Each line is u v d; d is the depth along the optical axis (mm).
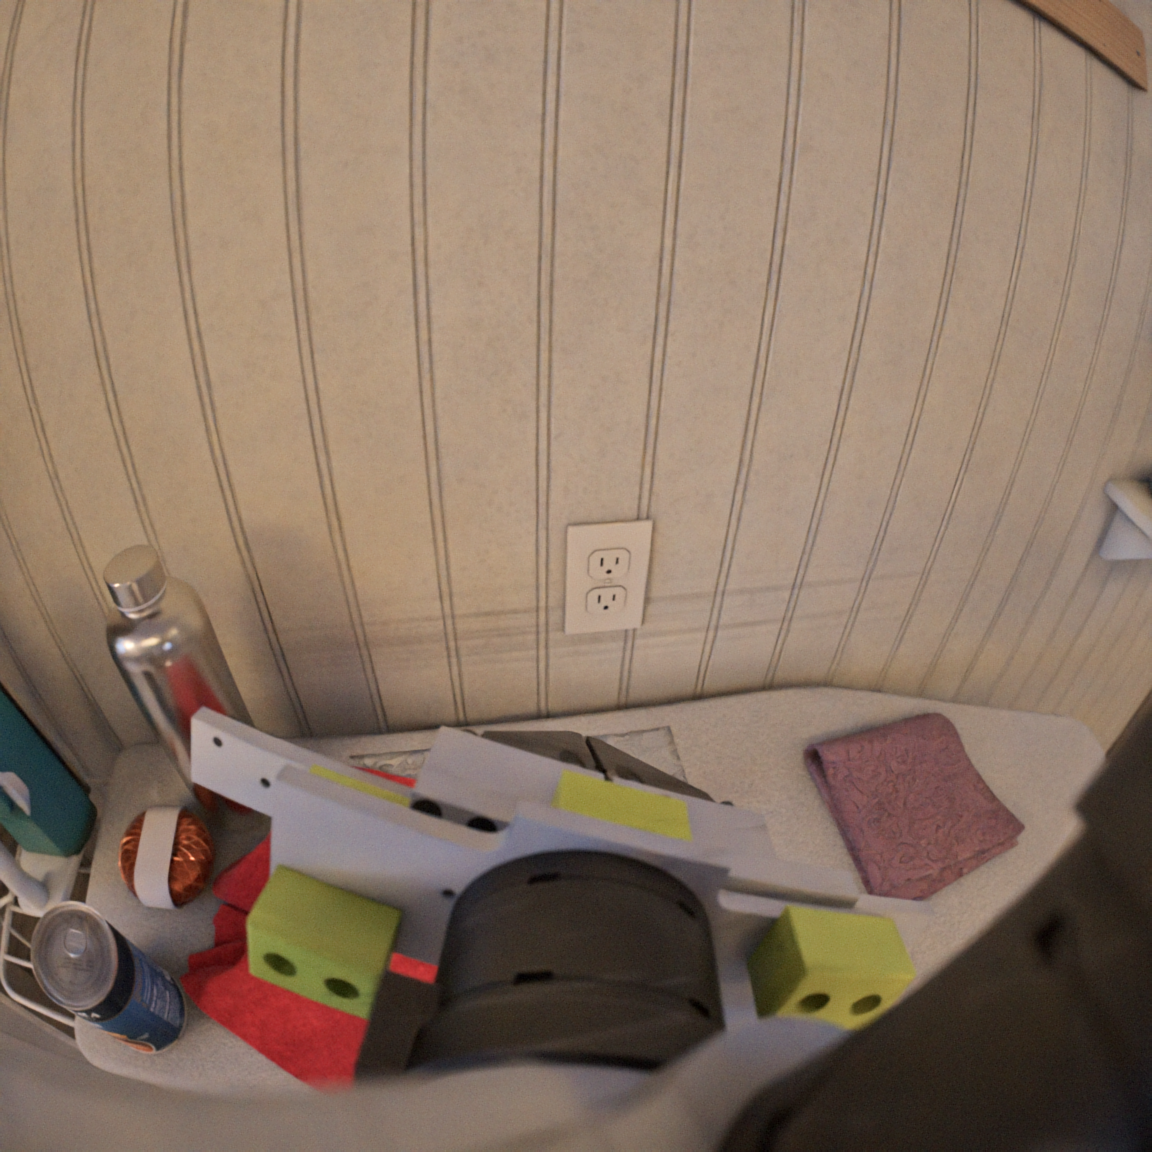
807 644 688
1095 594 769
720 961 134
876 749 585
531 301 422
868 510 588
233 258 357
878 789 563
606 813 131
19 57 184
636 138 361
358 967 112
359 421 452
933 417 534
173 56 251
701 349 464
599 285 423
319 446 457
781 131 365
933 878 488
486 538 534
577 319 436
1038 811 542
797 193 396
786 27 313
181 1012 363
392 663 599
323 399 435
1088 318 484
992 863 503
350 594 543
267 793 147
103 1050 317
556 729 630
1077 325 488
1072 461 598
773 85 342
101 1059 309
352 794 127
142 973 331
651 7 300
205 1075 333
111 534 457
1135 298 471
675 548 575
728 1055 50
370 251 379
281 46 273
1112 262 444
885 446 545
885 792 561
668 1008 90
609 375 466
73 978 281
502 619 589
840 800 554
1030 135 363
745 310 450
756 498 557
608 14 301
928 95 346
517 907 111
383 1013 92
